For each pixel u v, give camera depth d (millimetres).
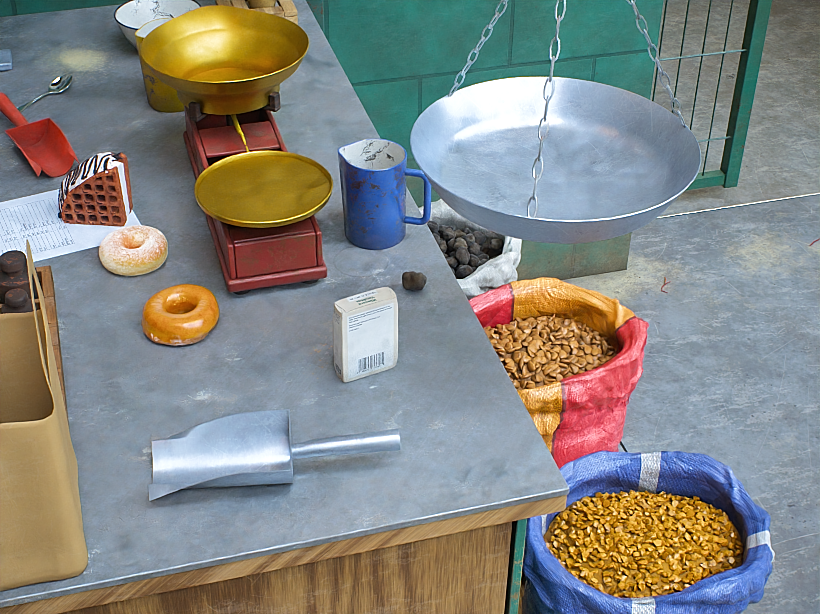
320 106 2046
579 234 1223
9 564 1220
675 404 2787
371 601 1415
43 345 1286
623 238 3132
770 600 2348
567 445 2151
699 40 4281
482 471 1384
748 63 3206
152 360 1527
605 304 2241
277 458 1387
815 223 3381
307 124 1998
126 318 1592
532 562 1754
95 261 1691
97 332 1569
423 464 1391
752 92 3264
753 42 3173
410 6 2605
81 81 2107
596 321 2261
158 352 1539
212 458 1380
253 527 1313
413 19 2624
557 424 2080
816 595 2359
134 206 1800
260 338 1564
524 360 2146
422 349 1551
